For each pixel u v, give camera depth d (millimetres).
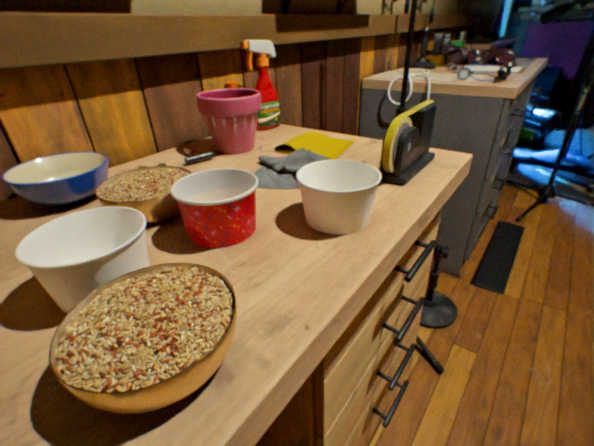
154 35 698
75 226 400
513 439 1007
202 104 723
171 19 718
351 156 750
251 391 274
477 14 2584
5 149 594
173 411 262
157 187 500
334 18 1169
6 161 599
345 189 542
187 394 255
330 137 865
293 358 299
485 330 1358
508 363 1226
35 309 364
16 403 272
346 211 449
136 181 518
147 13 723
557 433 1019
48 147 643
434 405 1100
